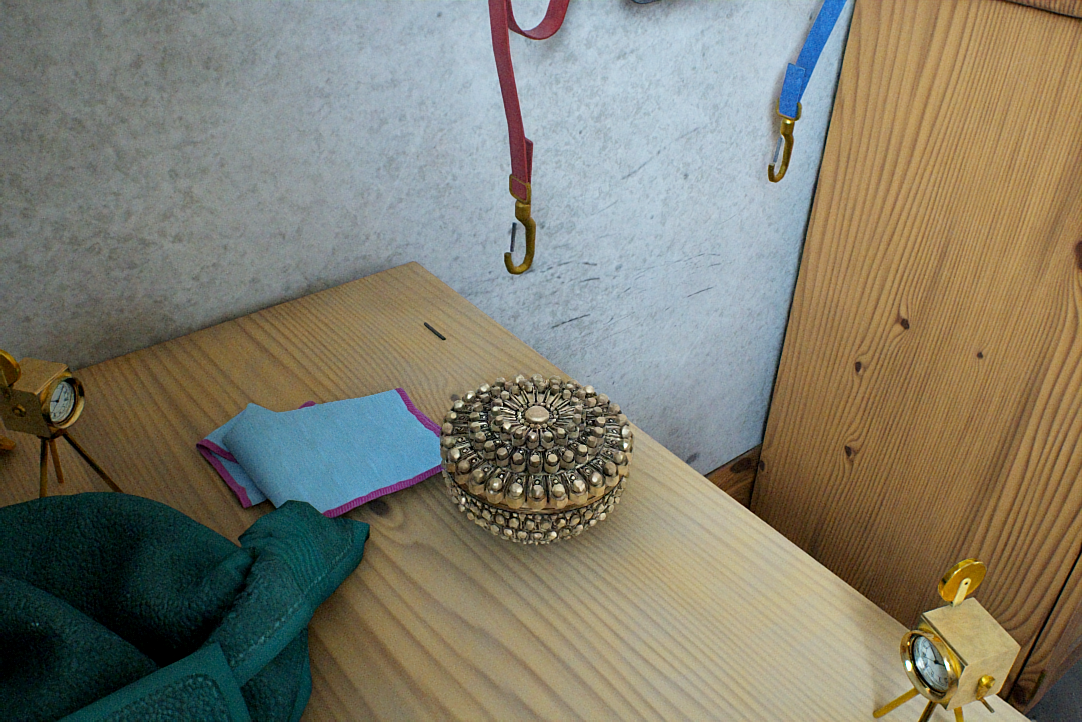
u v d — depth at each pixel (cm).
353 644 43.8
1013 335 89.8
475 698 41.7
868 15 90.5
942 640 34.4
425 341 64.5
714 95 88.8
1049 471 91.6
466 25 68.5
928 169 91.0
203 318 66.3
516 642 44.2
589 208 85.5
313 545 42.0
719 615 45.9
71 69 53.7
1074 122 79.0
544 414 48.9
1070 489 90.5
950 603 35.5
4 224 55.3
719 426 118.7
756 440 126.7
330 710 41.0
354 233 70.9
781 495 122.8
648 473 54.2
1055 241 83.6
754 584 47.6
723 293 105.3
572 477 46.7
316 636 44.1
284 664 39.4
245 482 52.0
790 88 85.6
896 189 94.4
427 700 41.5
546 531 47.5
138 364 61.3
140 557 39.8
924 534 106.3
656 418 108.8
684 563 48.6
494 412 48.6
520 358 63.2
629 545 49.5
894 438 105.1
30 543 42.5
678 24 81.6
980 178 87.1
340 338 64.5
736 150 94.8
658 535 50.2
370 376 61.0
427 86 68.8
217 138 60.9
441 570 47.7
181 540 40.2
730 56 87.7
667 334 102.3
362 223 70.9
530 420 48.7
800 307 109.5
